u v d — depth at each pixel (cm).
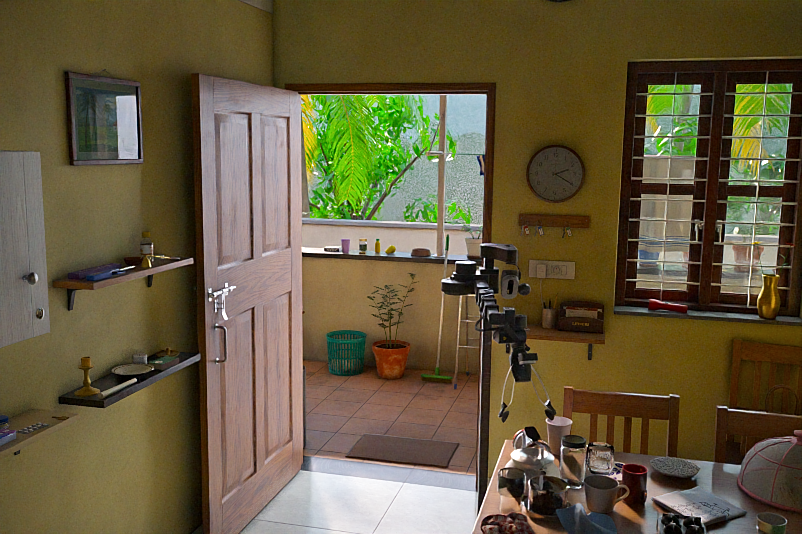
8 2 230.8
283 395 408.8
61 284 253.5
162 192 313.6
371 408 542.9
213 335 331.3
